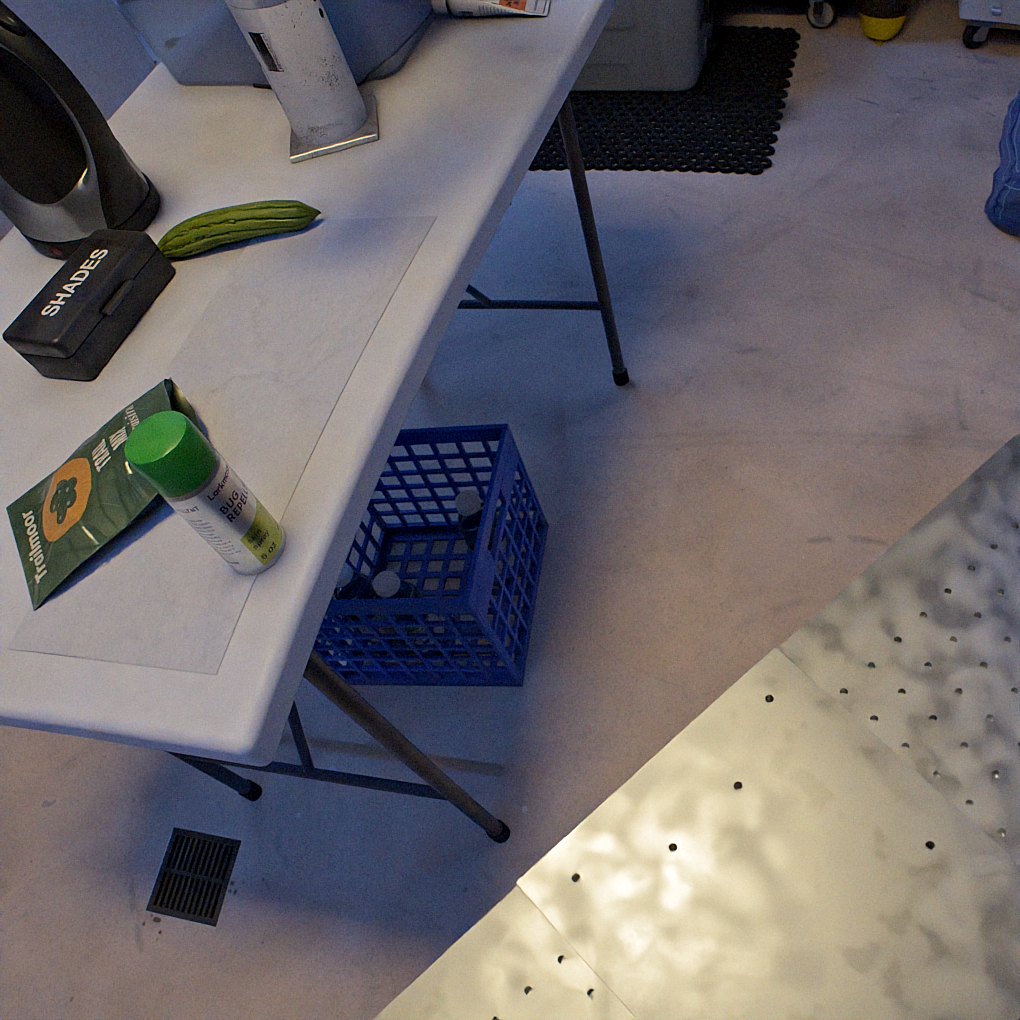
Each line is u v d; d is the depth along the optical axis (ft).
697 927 1.424
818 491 5.034
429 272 2.454
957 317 5.684
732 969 1.395
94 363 2.302
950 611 1.719
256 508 1.881
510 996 1.415
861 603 1.729
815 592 4.742
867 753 1.551
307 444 2.159
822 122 6.822
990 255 5.994
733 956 1.404
